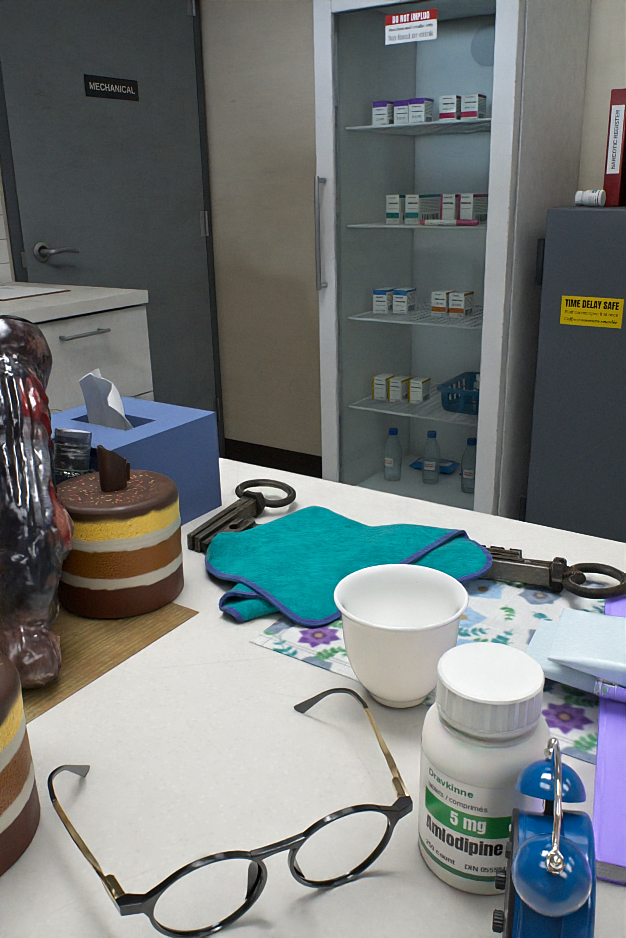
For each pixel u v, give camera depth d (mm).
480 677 292
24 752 327
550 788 260
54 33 2525
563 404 2169
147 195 2981
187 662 464
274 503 665
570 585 507
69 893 310
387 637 386
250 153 3111
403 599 444
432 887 310
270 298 3262
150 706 424
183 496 649
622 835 318
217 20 3018
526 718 286
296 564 545
